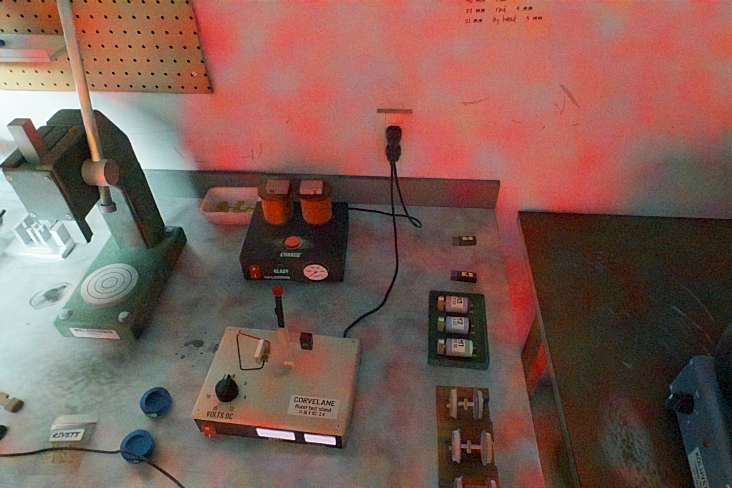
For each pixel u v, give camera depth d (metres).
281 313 0.730
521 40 0.850
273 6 0.843
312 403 0.698
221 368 0.742
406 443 0.714
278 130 1.013
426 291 0.921
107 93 0.984
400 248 1.005
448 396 0.743
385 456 0.701
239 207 1.085
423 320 0.873
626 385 0.775
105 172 0.721
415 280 0.941
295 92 0.951
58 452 0.713
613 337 0.840
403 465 0.691
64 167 0.684
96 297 0.848
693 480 0.657
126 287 0.863
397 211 1.089
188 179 1.096
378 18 0.843
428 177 1.067
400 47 0.875
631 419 0.735
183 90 0.942
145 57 0.902
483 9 0.819
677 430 0.721
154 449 0.714
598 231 1.032
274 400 0.703
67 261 0.993
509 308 0.889
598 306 0.889
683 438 0.695
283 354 0.758
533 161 1.018
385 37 0.865
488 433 0.674
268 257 0.894
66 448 0.704
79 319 0.830
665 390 0.768
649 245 1.000
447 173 1.056
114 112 1.013
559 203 1.089
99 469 0.695
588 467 0.685
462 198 1.075
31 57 0.815
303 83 0.937
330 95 0.950
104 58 0.909
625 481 0.671
